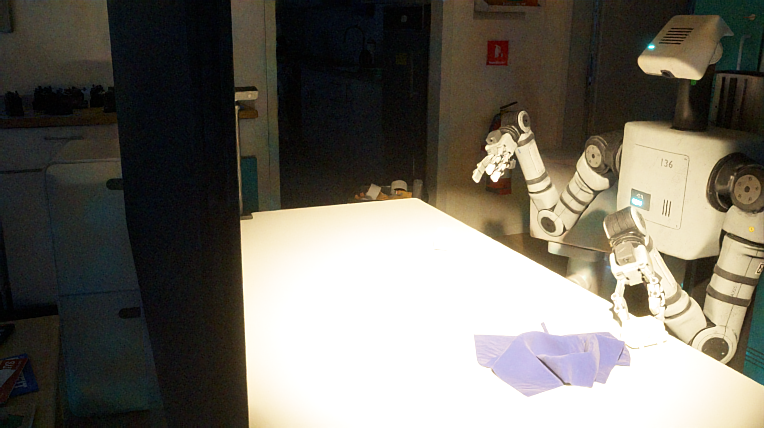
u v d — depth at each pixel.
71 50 3.127
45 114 2.832
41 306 2.927
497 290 1.421
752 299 1.648
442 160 4.031
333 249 1.662
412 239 1.747
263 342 1.176
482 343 1.181
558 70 4.001
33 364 1.698
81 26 3.119
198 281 0.448
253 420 0.946
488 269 1.542
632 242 1.307
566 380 1.036
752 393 1.035
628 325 1.168
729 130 1.525
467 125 4.051
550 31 4.035
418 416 0.961
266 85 3.520
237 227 0.432
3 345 1.794
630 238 1.319
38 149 2.756
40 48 3.076
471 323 1.262
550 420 0.956
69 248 2.122
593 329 1.245
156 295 0.886
